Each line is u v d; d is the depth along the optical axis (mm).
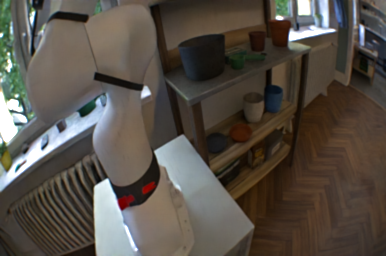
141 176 293
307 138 1423
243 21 984
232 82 604
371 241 444
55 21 153
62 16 159
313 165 1177
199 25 872
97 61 191
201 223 348
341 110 1555
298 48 791
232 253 314
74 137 642
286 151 1212
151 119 955
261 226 975
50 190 681
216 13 886
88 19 186
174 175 474
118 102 237
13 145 670
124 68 223
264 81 1279
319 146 1298
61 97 169
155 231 278
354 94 1708
